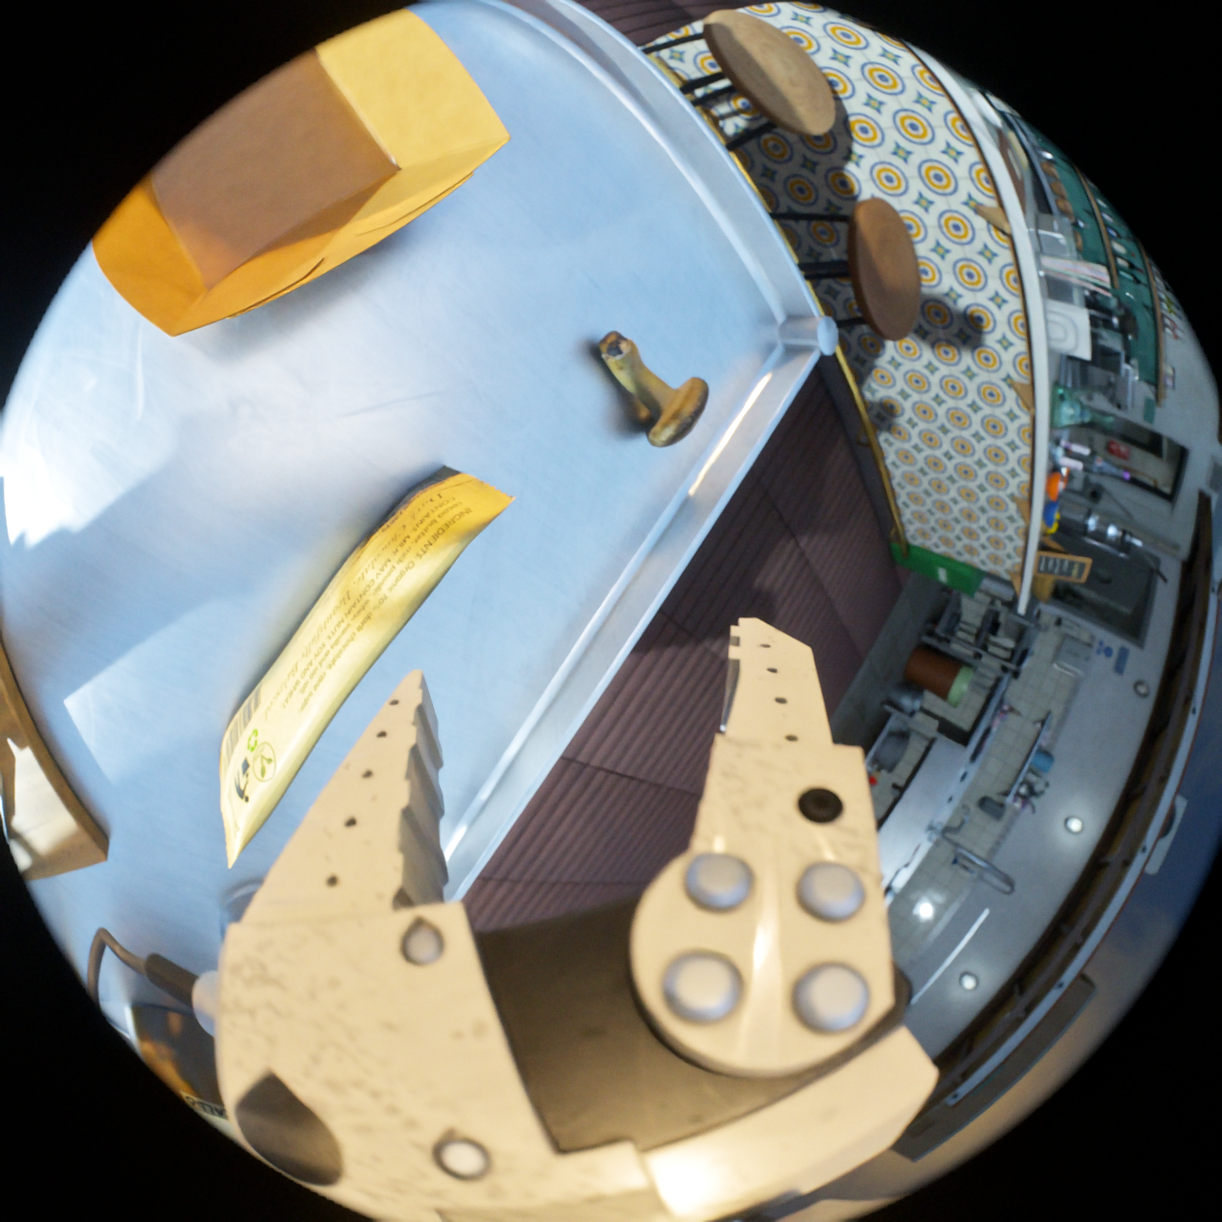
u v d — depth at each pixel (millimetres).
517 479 197
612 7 531
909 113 473
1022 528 1542
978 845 3078
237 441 125
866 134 620
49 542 84
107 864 121
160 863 144
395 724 75
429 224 130
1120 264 1034
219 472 125
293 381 129
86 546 97
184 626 133
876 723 3794
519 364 176
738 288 220
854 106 550
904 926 3162
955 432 1414
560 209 154
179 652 134
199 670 142
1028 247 532
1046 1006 1865
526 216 148
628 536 244
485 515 131
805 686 78
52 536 85
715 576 1701
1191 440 1463
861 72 421
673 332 210
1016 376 994
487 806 249
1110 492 2821
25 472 65
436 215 130
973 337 1002
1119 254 959
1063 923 2209
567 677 251
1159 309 887
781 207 1020
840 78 478
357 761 66
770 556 1859
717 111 773
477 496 138
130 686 123
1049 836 2676
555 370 186
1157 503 2370
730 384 244
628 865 2165
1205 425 1165
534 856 1720
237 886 175
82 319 60
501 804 243
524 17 83
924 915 3099
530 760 243
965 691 3524
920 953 2946
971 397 1213
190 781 149
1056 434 1122
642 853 2199
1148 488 2434
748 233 198
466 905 1607
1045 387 829
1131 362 1518
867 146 654
